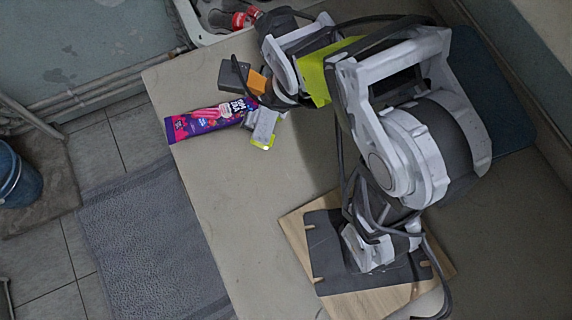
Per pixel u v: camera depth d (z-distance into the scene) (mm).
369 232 415
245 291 582
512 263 595
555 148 621
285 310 573
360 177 347
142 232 1480
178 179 1550
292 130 670
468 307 574
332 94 310
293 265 595
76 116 1642
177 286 1414
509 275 589
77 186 1539
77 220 1495
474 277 588
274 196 631
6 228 1454
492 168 646
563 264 594
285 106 536
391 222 415
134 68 1493
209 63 715
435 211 622
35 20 1155
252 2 1069
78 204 1485
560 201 627
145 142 1612
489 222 616
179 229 1484
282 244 605
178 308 1390
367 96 288
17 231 1453
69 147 1605
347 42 367
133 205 1516
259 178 641
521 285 584
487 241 606
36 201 1488
